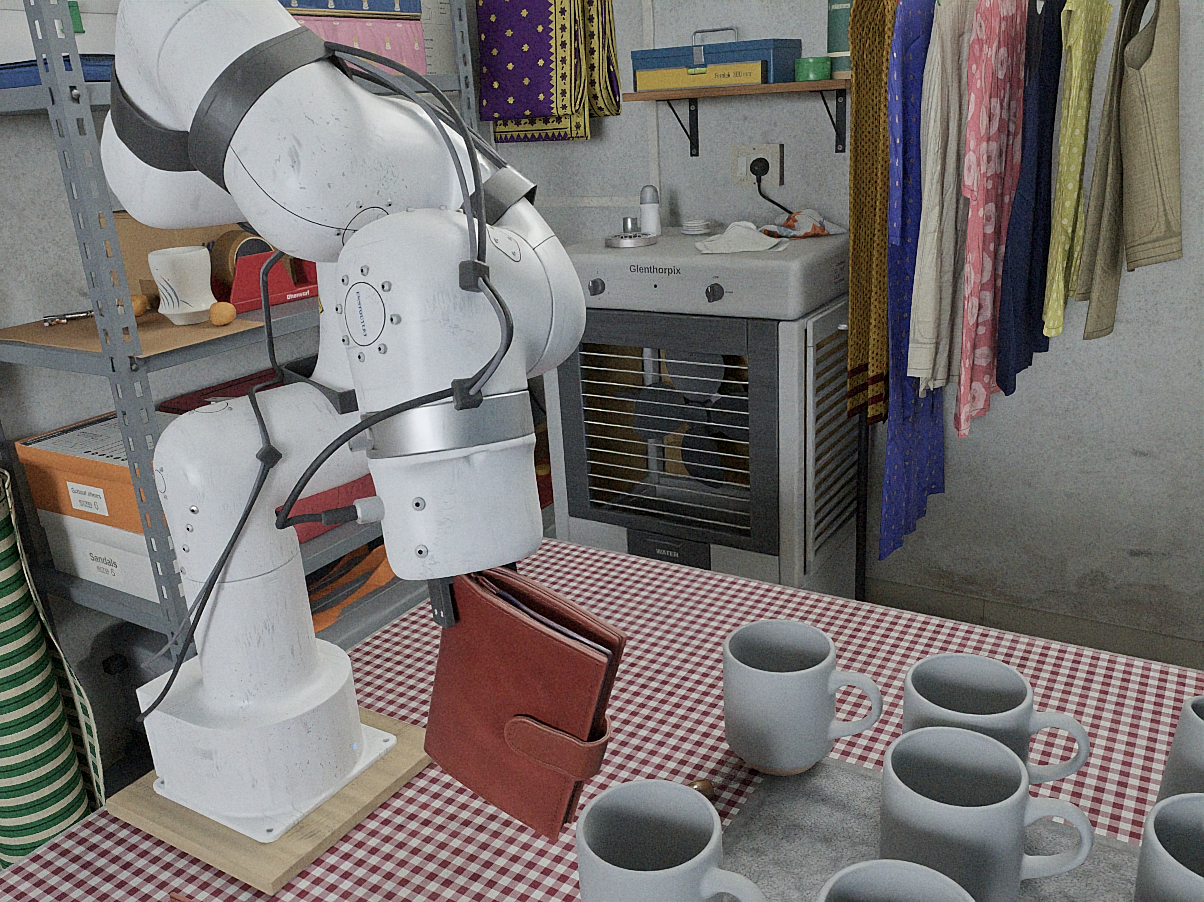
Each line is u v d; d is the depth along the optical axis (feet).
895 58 5.327
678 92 6.997
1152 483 6.742
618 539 7.230
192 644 4.964
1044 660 2.838
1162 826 1.810
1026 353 5.968
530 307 1.516
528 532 1.527
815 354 6.199
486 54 7.747
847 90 7.003
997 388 6.592
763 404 6.284
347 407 2.308
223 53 1.583
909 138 5.706
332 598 6.302
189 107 1.621
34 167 5.482
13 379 5.528
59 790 5.388
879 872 1.707
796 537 6.459
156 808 2.389
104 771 6.188
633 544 7.172
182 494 2.135
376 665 3.030
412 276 1.388
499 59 7.678
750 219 7.672
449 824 2.338
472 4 8.247
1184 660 6.958
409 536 1.462
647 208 7.215
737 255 6.242
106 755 6.292
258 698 2.304
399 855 2.250
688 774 2.457
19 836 5.324
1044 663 2.824
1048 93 5.573
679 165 7.844
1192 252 6.213
